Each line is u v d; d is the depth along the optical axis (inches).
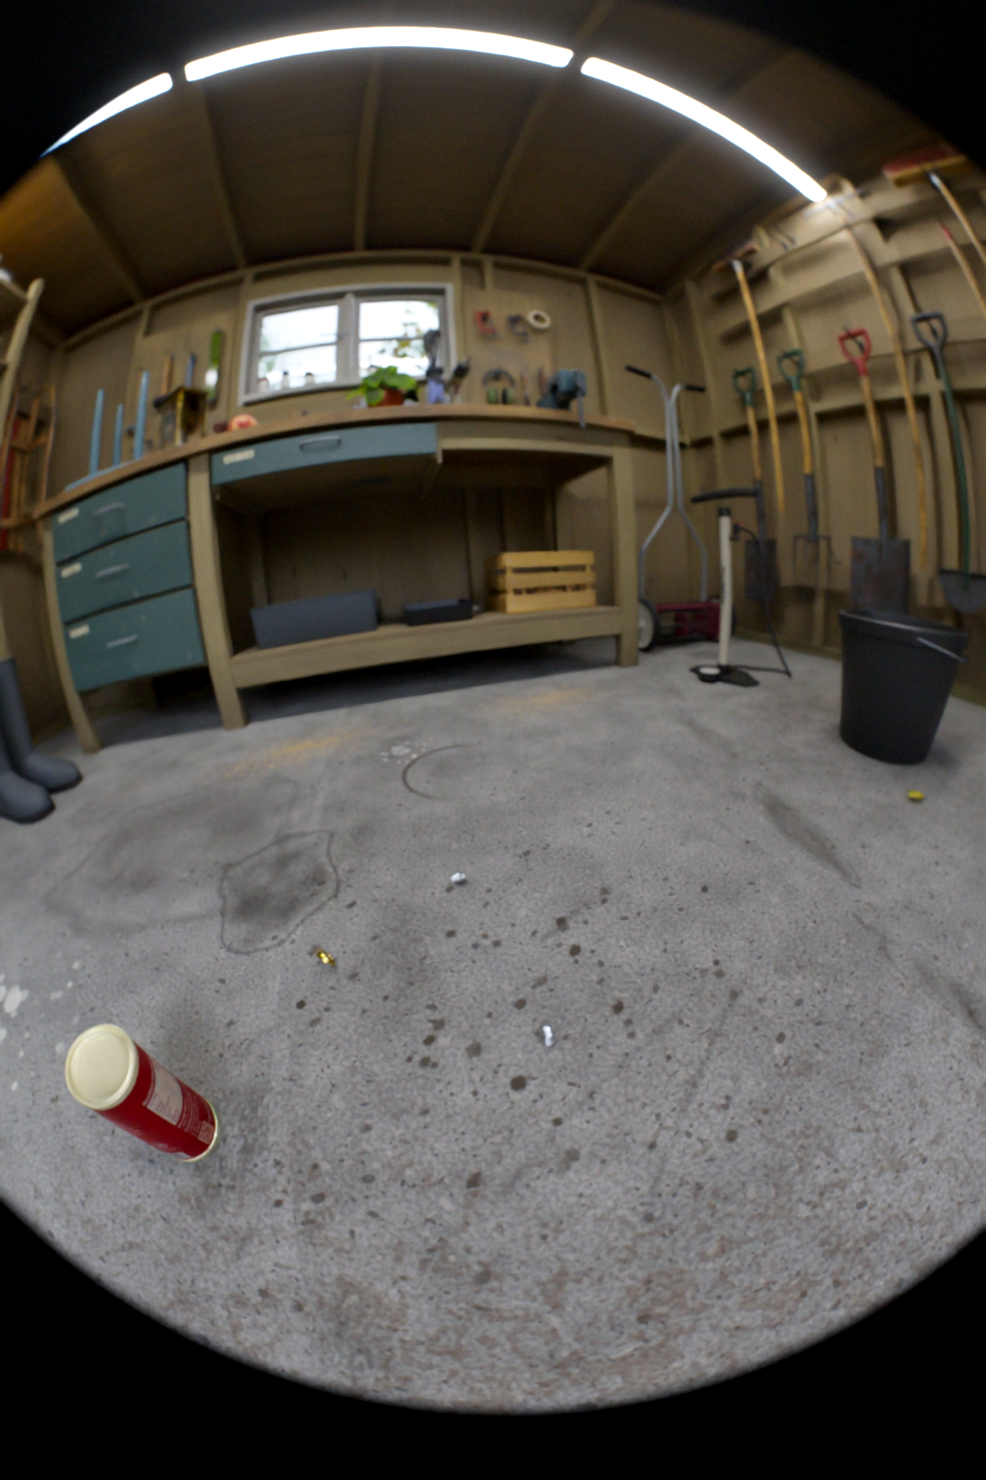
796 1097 5.84
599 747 31.39
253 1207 3.12
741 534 68.99
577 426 43.46
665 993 11.13
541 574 51.56
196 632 36.27
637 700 41.44
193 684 59.45
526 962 13.36
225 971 11.73
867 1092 4.70
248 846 20.43
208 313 38.43
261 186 19.07
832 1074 5.97
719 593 78.99
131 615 32.73
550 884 17.55
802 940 11.56
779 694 39.48
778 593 63.61
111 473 26.55
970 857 11.06
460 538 67.94
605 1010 10.91
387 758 32.11
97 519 27.74
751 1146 4.93
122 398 38.01
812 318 34.21
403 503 63.25
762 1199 3.15
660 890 16.22
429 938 14.71
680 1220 3.41
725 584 43.12
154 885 15.82
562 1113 7.45
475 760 30.87
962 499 22.82
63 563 27.53
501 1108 7.75
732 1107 6.39
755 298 41.81
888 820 16.50
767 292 38.73
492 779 27.81
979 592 24.13
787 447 51.86
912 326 17.45
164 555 32.58
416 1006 11.48
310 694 53.80
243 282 38.07
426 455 40.69
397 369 39.48
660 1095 7.48
